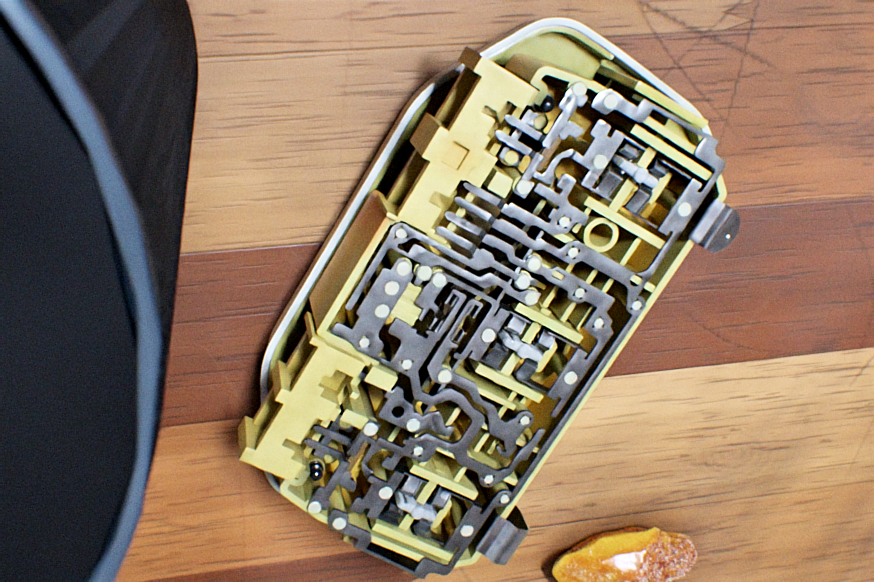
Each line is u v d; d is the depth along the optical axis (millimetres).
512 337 210
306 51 211
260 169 218
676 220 207
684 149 205
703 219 208
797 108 238
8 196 67
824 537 288
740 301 254
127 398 73
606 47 214
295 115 215
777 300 256
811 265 254
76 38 72
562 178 198
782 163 243
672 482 270
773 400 267
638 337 252
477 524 224
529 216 200
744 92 234
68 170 67
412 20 213
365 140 220
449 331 205
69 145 66
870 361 269
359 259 197
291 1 207
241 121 214
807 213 249
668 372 257
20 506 75
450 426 214
